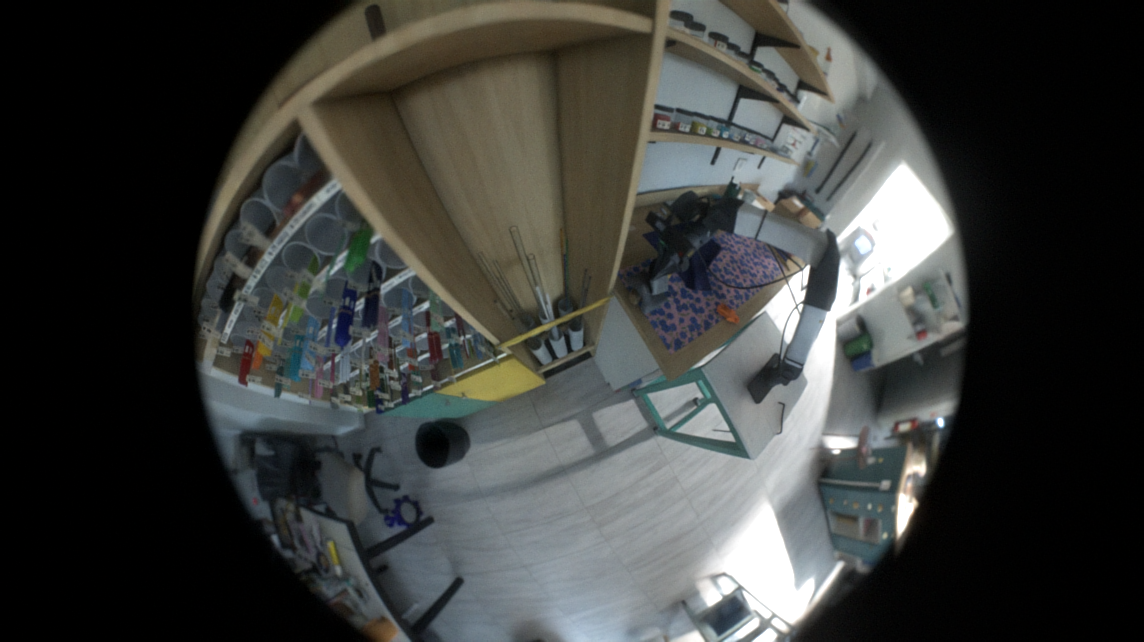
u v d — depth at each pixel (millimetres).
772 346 500
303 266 139
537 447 1113
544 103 306
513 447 1105
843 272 1975
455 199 415
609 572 675
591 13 57
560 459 1081
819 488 682
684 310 536
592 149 312
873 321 922
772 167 831
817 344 1369
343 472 511
